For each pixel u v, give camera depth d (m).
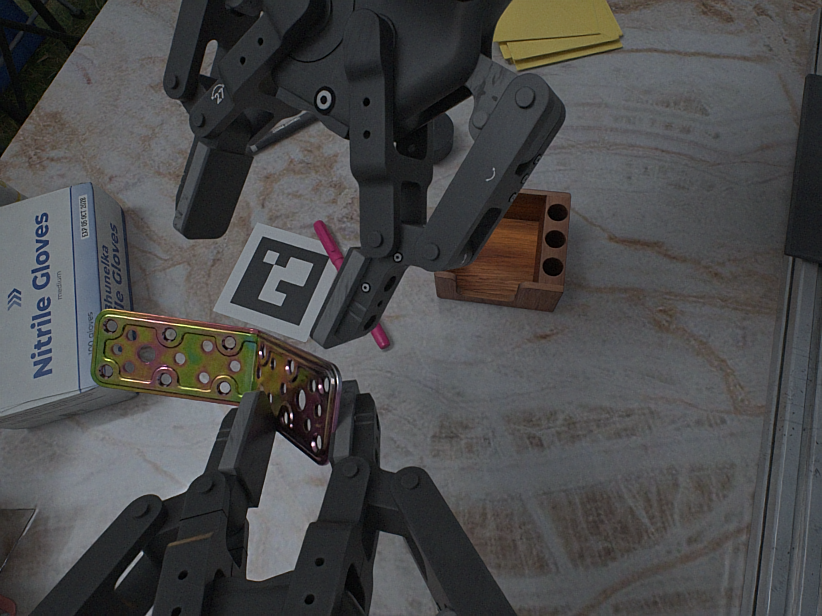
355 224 0.479
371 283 0.165
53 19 1.244
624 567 0.363
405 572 0.375
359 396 0.187
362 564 0.142
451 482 0.393
